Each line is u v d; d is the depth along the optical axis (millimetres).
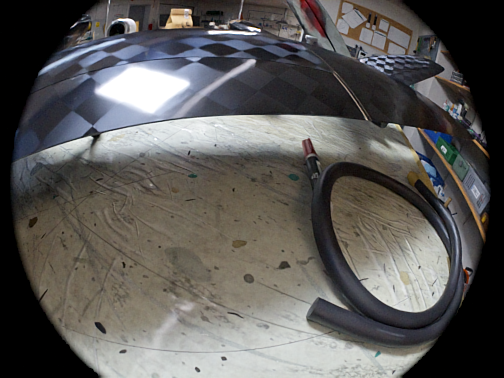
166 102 95
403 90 230
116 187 193
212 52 130
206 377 89
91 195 178
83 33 257
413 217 238
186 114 94
